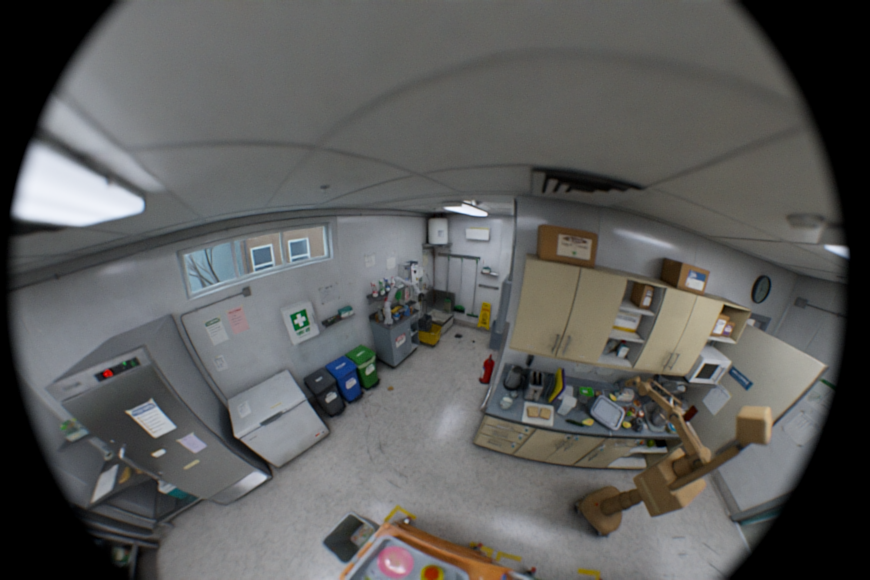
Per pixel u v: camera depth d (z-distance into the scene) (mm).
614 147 220
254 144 240
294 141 327
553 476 845
